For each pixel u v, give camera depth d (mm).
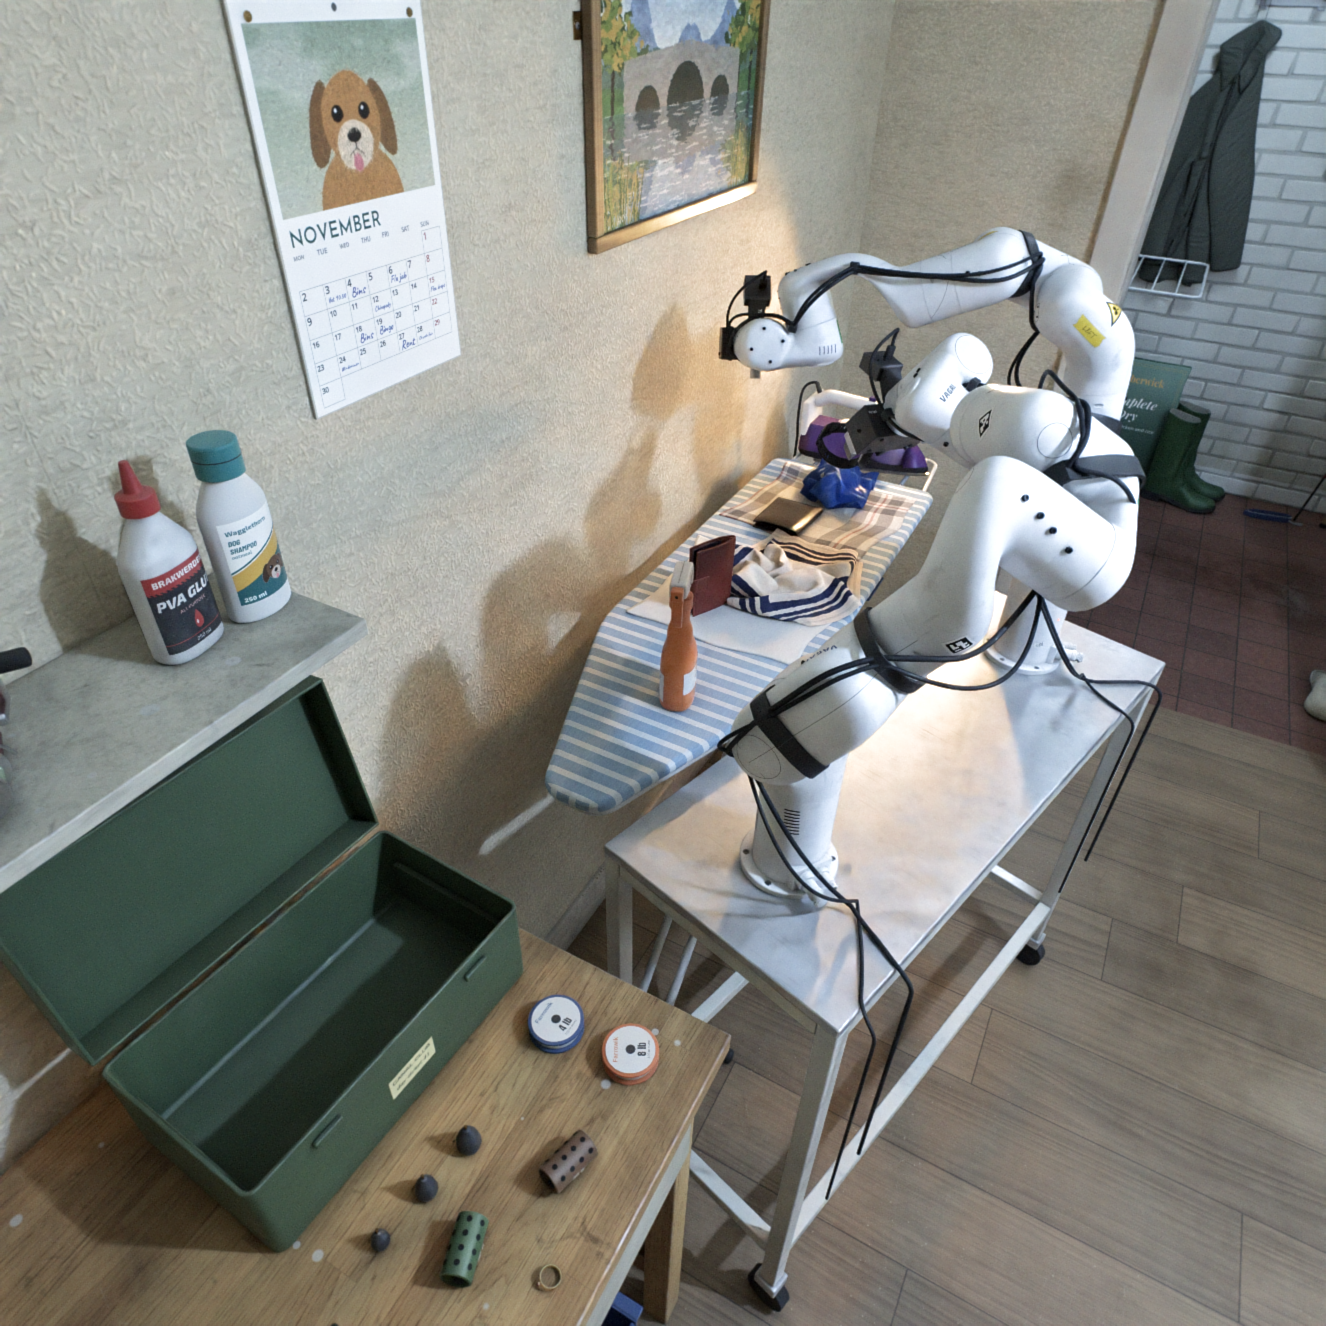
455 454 1175
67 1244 832
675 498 1824
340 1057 974
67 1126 916
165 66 714
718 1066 997
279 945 986
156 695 744
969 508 760
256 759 962
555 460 1389
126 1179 877
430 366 1075
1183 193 3406
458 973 926
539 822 1734
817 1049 1021
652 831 1197
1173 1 1798
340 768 1048
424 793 1355
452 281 1064
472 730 1419
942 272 1218
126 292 742
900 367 1240
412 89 926
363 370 985
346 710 1142
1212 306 3584
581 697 1352
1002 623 1493
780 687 872
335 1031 998
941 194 2196
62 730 708
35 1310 791
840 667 818
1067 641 1562
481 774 1486
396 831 1322
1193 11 1796
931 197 2210
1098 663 1513
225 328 830
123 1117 924
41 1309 792
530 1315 795
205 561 889
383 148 917
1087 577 785
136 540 712
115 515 793
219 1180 769
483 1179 884
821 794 1025
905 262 2317
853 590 1599
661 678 1303
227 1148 897
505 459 1274
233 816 952
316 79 828
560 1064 978
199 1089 944
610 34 1175
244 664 779
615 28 1180
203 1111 926
